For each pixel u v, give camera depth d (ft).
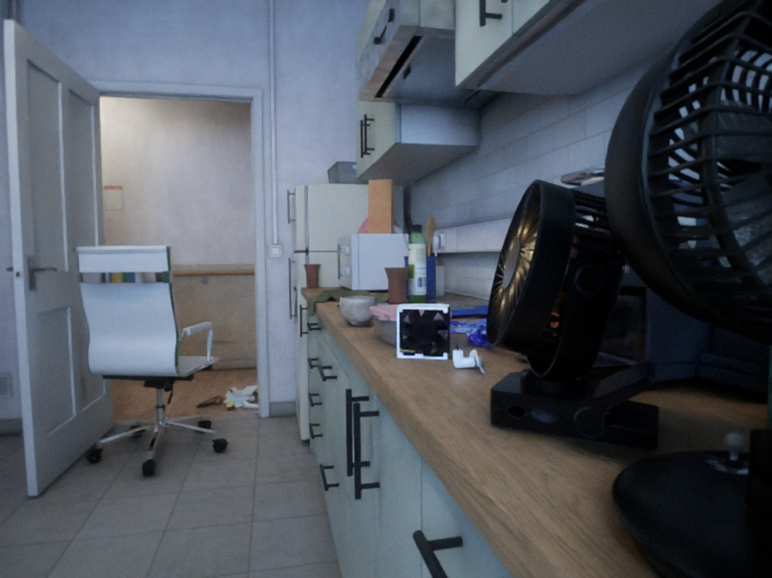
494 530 1.098
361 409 3.390
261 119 10.453
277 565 5.606
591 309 1.273
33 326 7.202
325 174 10.855
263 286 10.674
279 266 10.765
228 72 10.297
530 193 1.573
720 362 1.907
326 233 8.997
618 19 2.793
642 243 0.877
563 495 1.110
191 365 8.885
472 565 1.489
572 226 1.333
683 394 1.889
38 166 7.498
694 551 0.750
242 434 9.817
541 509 1.050
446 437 1.478
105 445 9.232
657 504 0.890
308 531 6.314
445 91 5.472
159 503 7.038
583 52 3.265
